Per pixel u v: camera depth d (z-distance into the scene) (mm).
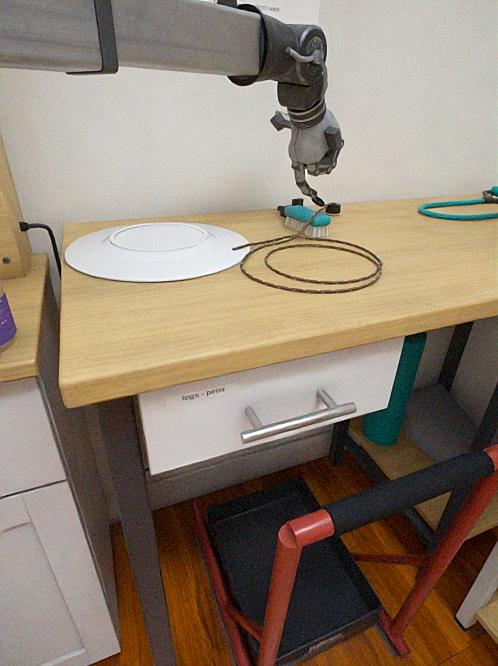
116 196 735
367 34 766
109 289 466
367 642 890
